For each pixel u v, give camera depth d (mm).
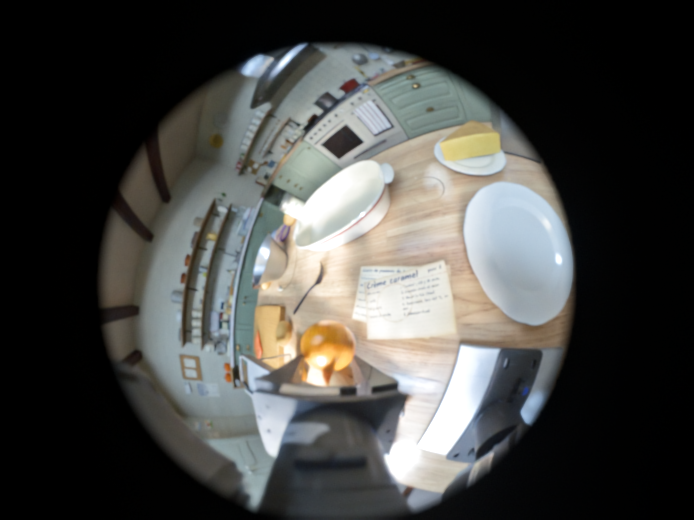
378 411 64
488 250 107
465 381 97
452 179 149
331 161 1399
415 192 206
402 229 222
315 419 53
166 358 822
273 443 52
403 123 699
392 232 236
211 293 1583
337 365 154
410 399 152
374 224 254
